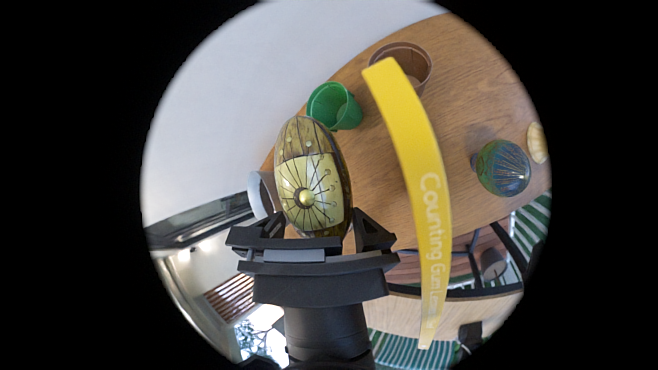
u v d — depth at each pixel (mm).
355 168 278
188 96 75
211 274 1270
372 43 174
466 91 120
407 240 256
